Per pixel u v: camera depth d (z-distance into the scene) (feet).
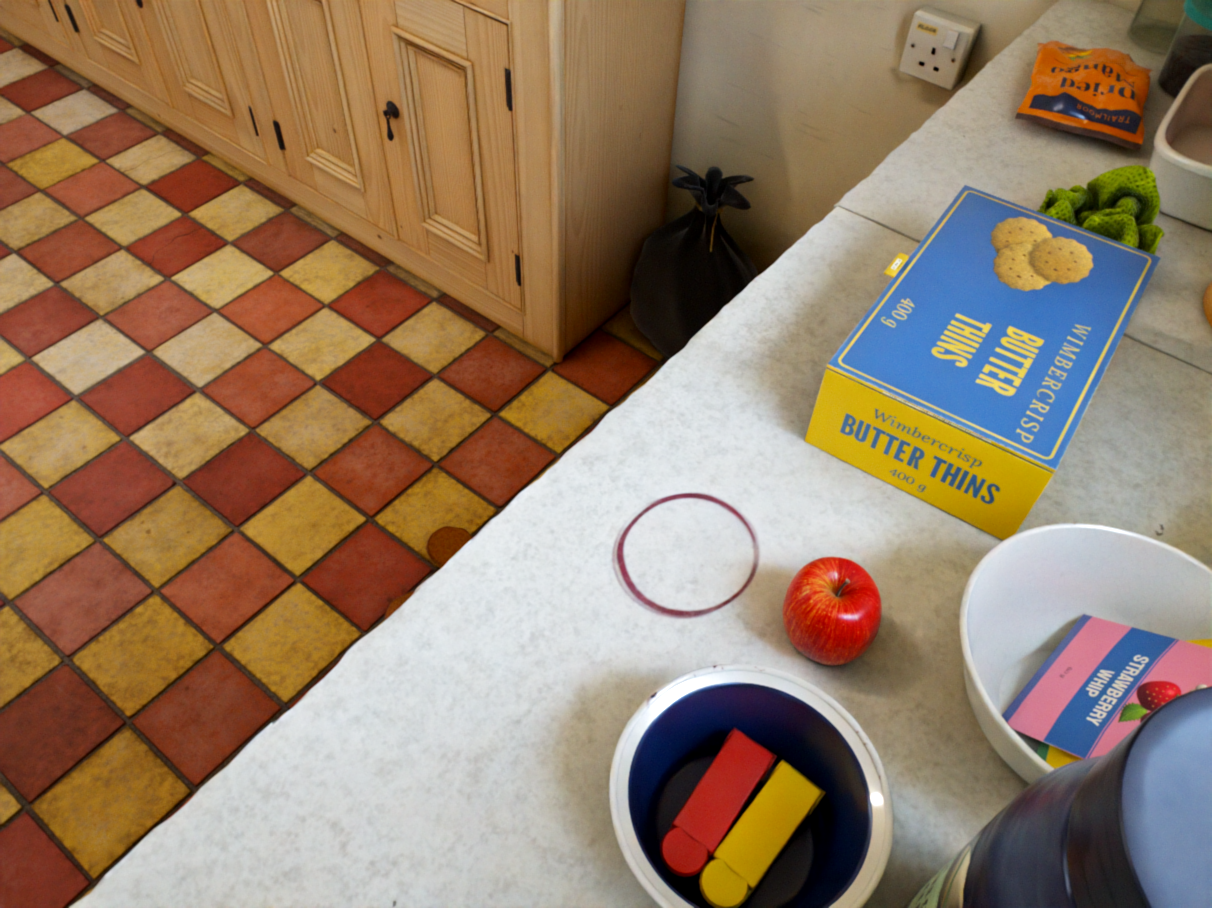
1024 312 2.273
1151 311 2.703
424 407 5.797
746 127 5.420
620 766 1.611
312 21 5.614
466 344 6.157
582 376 6.008
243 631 4.800
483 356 6.092
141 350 6.031
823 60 4.868
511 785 1.788
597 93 4.940
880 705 1.913
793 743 1.768
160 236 6.751
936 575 2.116
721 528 2.178
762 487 2.257
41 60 8.197
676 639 1.993
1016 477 2.035
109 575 4.982
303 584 4.995
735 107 5.385
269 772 1.789
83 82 7.995
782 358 2.536
